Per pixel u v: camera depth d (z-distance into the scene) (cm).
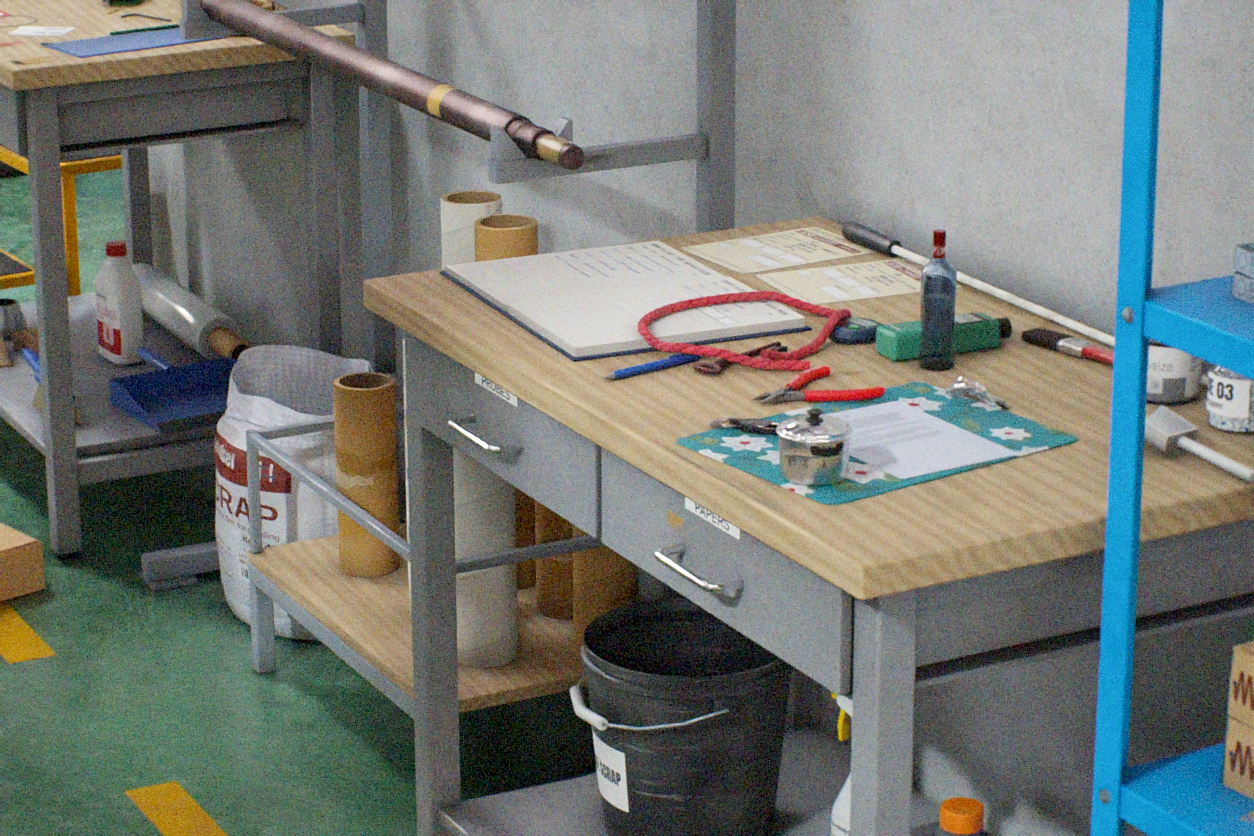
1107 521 290.5
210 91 538.1
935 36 384.2
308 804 444.6
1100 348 346.2
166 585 528.1
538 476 351.3
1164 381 329.1
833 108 408.2
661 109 450.8
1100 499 301.7
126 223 641.3
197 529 556.6
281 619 504.1
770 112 423.0
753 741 379.1
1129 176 280.1
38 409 562.8
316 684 487.3
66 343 531.4
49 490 540.0
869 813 298.0
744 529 304.3
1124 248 282.3
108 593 526.3
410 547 391.6
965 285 377.1
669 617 398.7
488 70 501.5
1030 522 295.6
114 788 450.3
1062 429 322.8
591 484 339.4
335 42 464.6
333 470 495.4
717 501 308.5
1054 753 382.3
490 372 352.8
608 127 466.6
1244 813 288.6
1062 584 308.5
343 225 565.8
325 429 486.4
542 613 460.1
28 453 599.0
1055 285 368.6
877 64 397.1
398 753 461.5
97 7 566.4
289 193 587.8
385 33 522.9
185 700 481.6
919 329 346.9
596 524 340.1
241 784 451.4
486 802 399.8
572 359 348.4
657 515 326.3
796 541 295.4
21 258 740.6
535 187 491.9
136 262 641.3
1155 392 329.8
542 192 489.9
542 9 480.9
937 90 385.5
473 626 439.2
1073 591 309.4
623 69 459.7
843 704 370.3
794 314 360.6
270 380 525.1
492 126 407.9
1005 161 374.4
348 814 441.3
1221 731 351.1
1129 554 288.1
